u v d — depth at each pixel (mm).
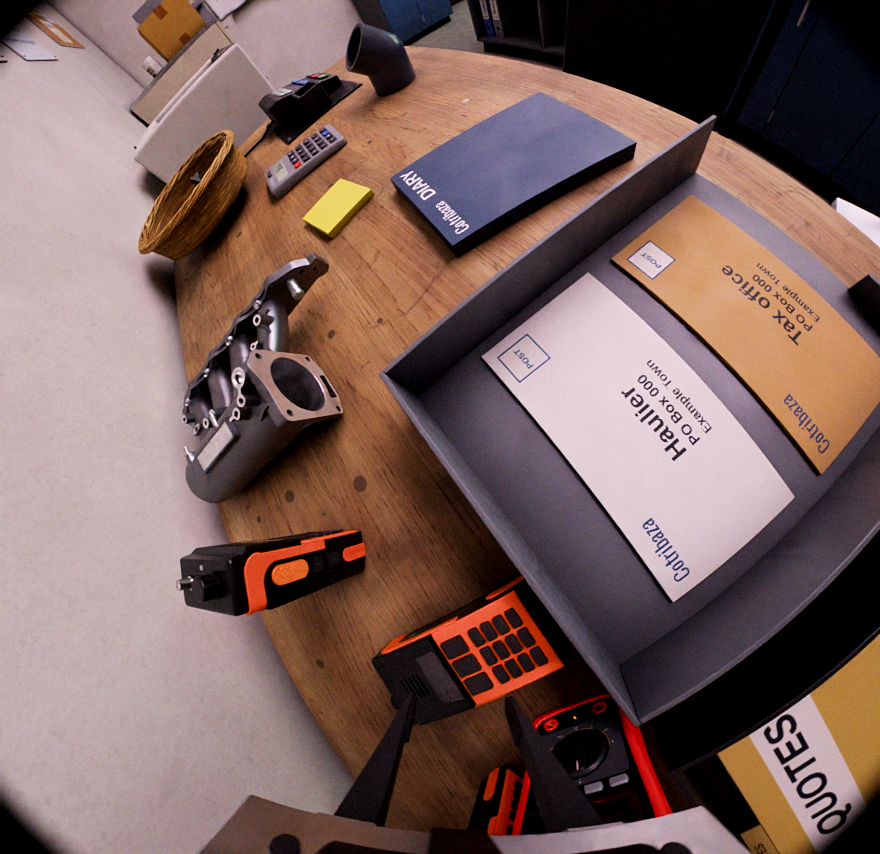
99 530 197
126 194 514
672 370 178
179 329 442
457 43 1545
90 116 507
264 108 443
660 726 124
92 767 89
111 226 417
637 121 219
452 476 166
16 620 106
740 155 177
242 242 415
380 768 74
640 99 221
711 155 188
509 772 158
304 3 1371
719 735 93
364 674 222
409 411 182
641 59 308
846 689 89
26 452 167
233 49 439
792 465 140
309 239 346
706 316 173
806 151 576
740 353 161
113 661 146
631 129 220
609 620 168
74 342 261
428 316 260
